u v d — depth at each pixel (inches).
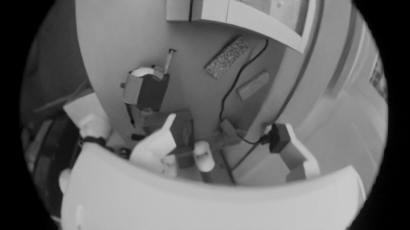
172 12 4.24
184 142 2.93
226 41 8.50
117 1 3.45
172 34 6.97
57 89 18.79
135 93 6.65
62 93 21.66
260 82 12.30
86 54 4.85
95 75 6.45
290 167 2.19
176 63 8.79
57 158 12.37
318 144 7.81
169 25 6.39
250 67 11.13
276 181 14.15
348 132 4.03
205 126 16.11
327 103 6.67
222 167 30.48
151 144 2.30
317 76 6.91
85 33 3.68
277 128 2.55
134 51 6.82
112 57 6.30
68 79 20.81
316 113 8.21
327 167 6.00
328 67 5.35
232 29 7.76
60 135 17.51
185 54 8.47
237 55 9.17
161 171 2.46
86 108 12.40
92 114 13.56
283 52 10.55
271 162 15.83
